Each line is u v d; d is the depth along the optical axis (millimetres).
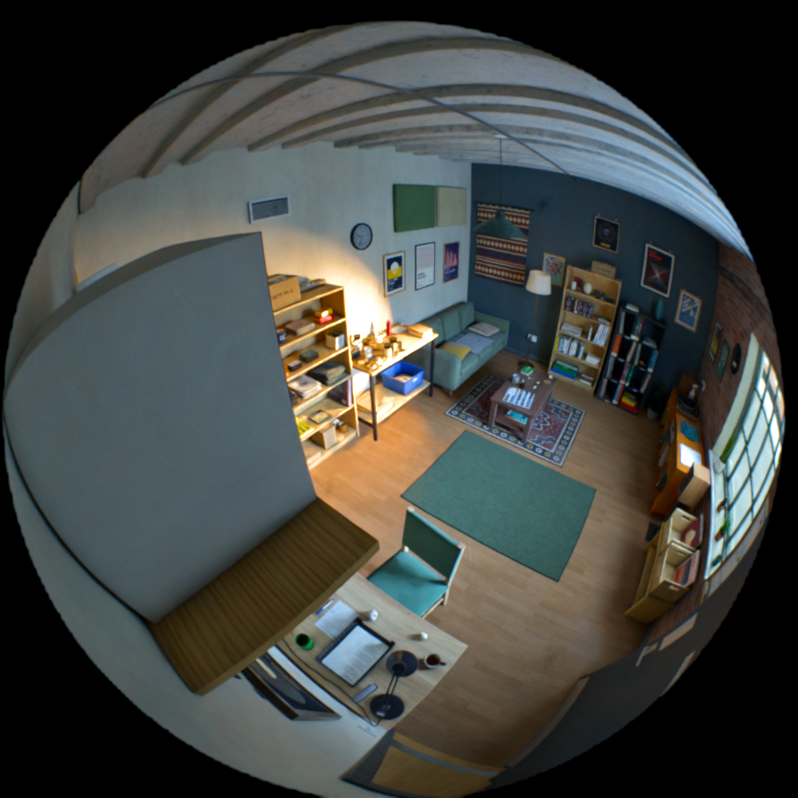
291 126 1487
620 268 3544
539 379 4012
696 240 2342
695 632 527
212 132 1102
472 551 2668
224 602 288
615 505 2879
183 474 246
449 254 4589
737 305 1646
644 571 2090
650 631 1592
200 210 1829
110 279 218
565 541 2635
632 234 3134
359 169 2755
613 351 3911
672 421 3054
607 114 542
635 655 1020
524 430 3624
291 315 2938
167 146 881
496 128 1420
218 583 306
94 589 166
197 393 235
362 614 1596
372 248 3407
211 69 229
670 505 2412
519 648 1907
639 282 3427
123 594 203
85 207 858
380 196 3140
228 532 309
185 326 206
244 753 116
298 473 368
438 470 3439
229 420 270
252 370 272
